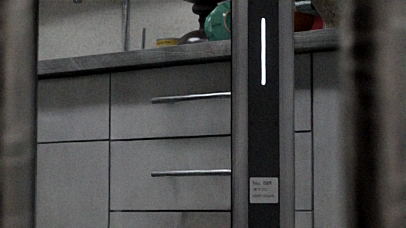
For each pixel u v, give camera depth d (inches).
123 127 91.82
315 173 80.47
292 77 56.35
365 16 3.61
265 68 56.27
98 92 93.76
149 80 90.48
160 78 89.80
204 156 86.60
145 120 90.45
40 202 97.00
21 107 4.69
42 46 130.68
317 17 89.54
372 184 3.56
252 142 55.97
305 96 81.42
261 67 56.28
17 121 4.68
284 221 55.70
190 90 87.87
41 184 97.08
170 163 88.59
